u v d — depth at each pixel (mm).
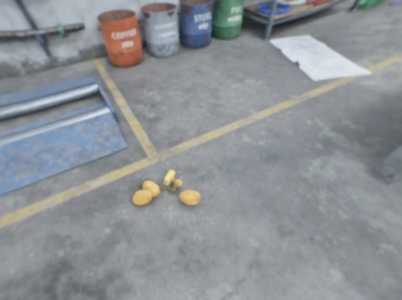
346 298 819
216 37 2539
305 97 1673
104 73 2076
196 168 1239
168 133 1457
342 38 2370
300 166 1221
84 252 950
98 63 2228
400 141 1323
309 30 2590
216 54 2269
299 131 1417
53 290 864
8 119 1629
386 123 1433
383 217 1014
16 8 1847
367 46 2189
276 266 882
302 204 1063
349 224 991
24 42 1973
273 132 1421
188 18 2205
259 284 842
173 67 2112
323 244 934
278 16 2376
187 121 1537
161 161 1287
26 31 1855
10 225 1056
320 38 2415
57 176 1243
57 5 1924
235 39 2518
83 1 1982
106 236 993
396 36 2248
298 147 1321
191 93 1785
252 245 940
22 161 1275
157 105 1687
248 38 2520
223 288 837
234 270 877
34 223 1054
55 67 2184
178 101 1713
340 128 1420
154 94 1796
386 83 1739
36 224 1050
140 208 1081
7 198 1159
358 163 1221
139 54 2149
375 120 1458
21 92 1860
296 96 1688
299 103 1624
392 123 1431
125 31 1937
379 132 1381
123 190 1158
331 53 2154
